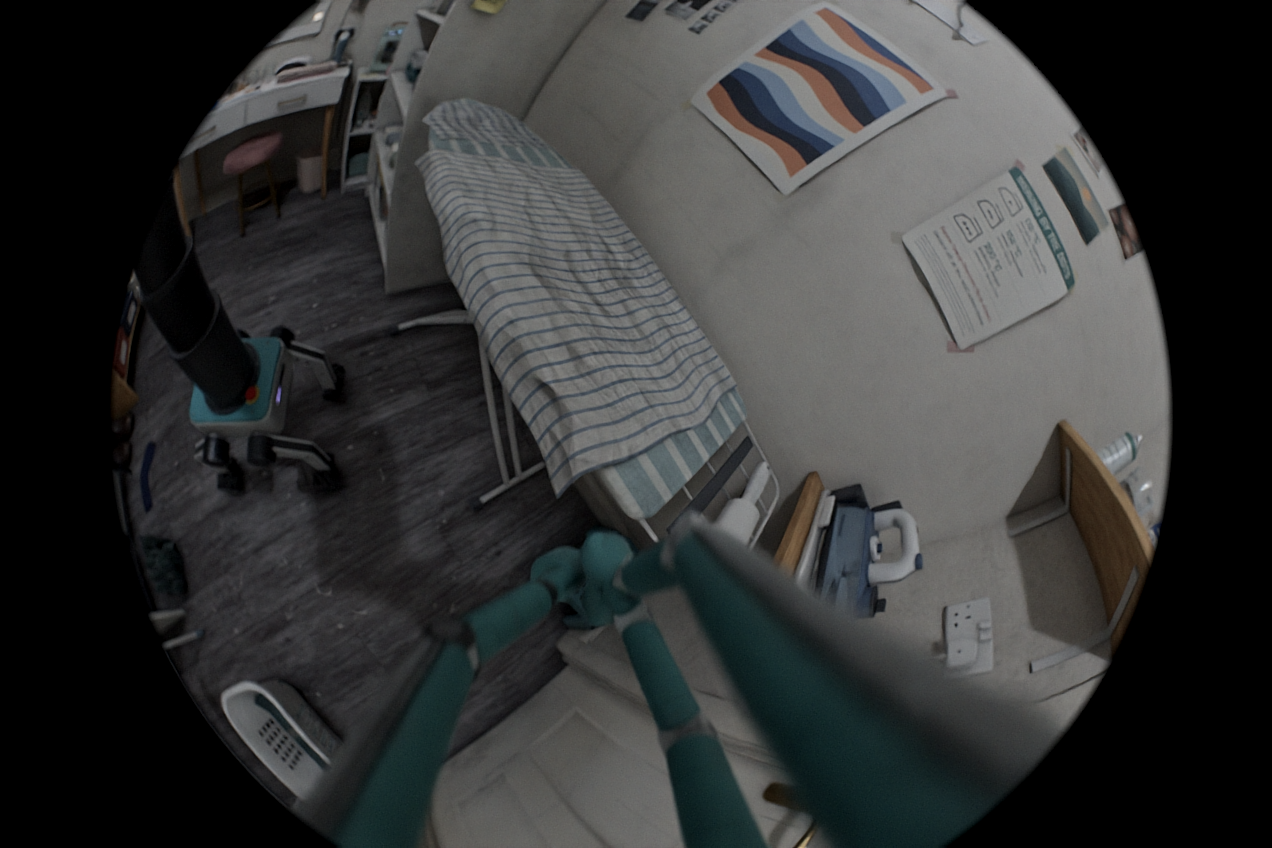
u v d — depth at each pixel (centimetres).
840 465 53.4
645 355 42.9
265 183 45.6
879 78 17.8
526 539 100.8
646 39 33.6
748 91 32.4
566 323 36.2
